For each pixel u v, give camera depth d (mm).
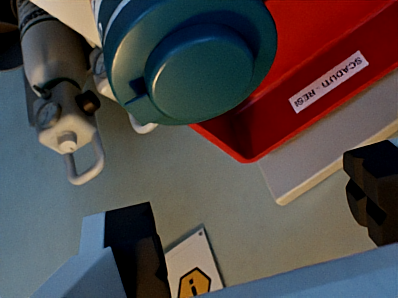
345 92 553
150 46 305
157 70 302
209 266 684
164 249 748
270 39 329
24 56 865
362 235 579
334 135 619
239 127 613
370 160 109
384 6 561
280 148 660
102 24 328
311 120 565
